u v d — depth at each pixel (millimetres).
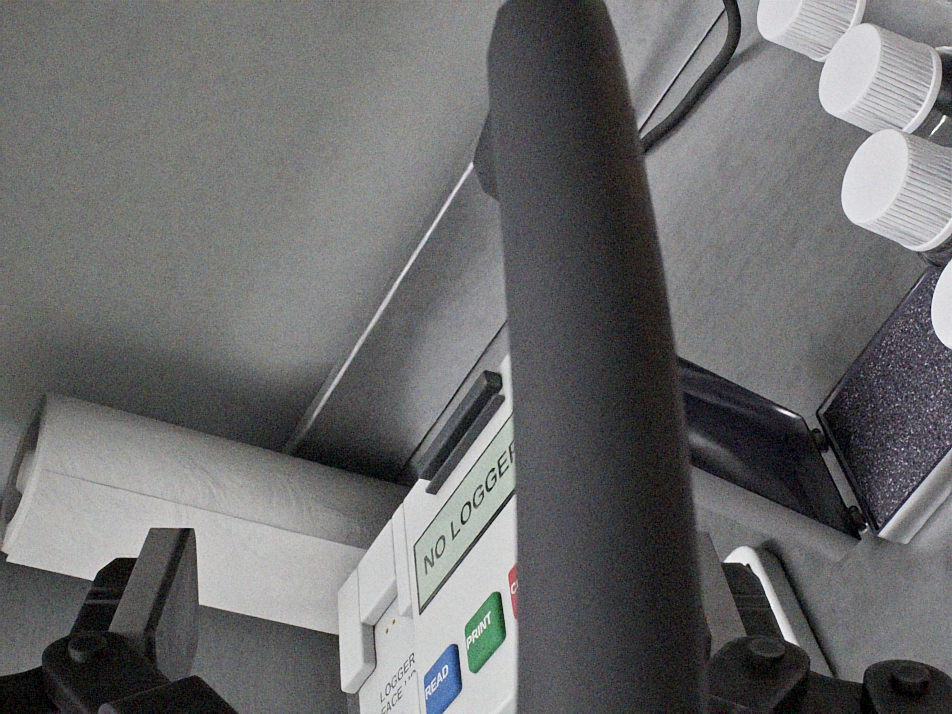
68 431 820
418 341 878
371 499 894
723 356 663
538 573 58
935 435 512
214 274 874
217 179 828
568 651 55
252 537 852
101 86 781
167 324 897
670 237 733
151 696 191
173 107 794
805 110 659
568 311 64
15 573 934
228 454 865
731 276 675
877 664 212
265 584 865
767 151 677
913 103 476
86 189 824
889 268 577
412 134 820
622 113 73
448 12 771
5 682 213
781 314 633
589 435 60
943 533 513
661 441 60
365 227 861
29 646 905
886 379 543
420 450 938
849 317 591
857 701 213
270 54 777
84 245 850
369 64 787
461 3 768
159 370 921
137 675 205
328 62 784
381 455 942
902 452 525
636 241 67
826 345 599
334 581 874
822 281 613
